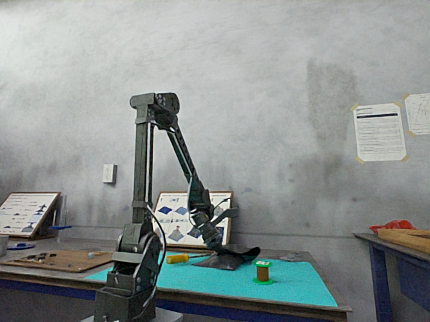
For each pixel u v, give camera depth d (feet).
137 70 5.456
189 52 5.173
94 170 5.262
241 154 4.452
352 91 4.137
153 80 5.288
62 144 5.640
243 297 1.897
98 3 6.192
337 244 3.774
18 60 6.613
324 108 4.209
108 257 3.126
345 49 4.301
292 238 3.961
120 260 1.693
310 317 1.771
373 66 4.122
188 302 2.117
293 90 4.415
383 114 3.940
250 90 4.639
